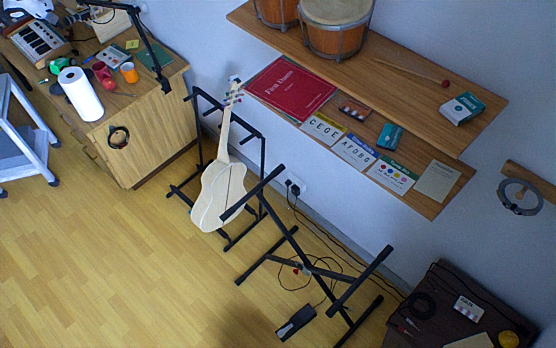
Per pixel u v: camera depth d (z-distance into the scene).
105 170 3.098
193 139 3.307
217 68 2.593
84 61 2.835
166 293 2.745
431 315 1.954
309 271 2.316
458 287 2.019
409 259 2.381
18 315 2.728
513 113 1.338
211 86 2.817
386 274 2.672
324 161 2.373
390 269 2.626
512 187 1.528
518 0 1.118
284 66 1.931
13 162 3.042
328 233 2.899
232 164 2.578
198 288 2.749
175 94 2.929
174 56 2.823
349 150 1.678
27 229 3.060
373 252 2.647
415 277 2.463
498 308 1.956
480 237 1.827
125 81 2.726
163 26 2.766
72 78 2.355
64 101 2.664
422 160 1.634
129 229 3.009
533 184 1.429
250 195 2.230
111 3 2.380
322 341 2.529
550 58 1.152
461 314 1.947
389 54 1.459
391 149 1.655
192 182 3.188
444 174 1.593
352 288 1.931
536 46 1.159
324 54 1.442
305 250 2.843
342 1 1.361
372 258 2.685
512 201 1.570
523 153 1.404
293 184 2.771
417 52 1.454
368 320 2.577
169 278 2.797
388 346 2.161
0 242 3.018
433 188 1.564
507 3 1.143
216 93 2.830
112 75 2.763
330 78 1.416
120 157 2.888
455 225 1.898
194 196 3.122
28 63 2.876
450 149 1.235
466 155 1.589
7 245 3.001
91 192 3.196
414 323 1.944
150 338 2.600
